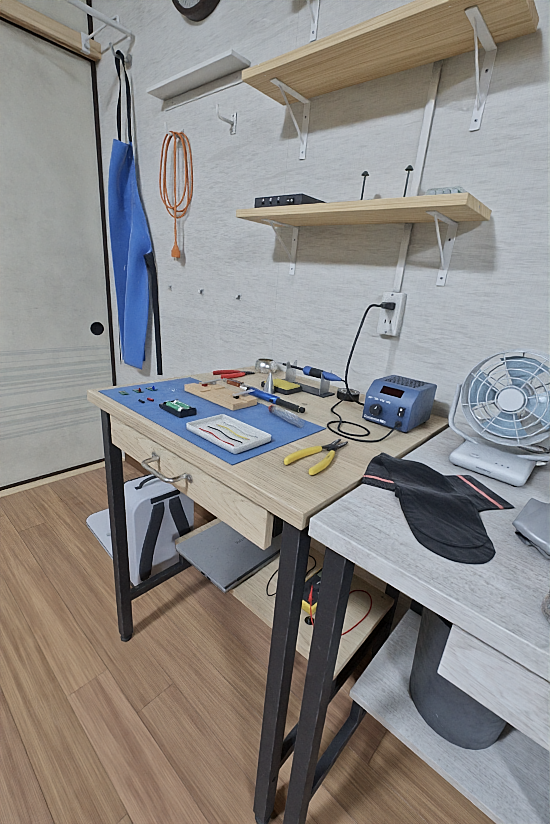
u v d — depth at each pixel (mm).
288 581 520
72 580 1247
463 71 702
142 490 1163
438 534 423
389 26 634
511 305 726
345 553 414
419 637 718
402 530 432
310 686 534
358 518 447
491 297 745
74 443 1869
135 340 1599
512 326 732
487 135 698
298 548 495
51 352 1674
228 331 1286
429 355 849
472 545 410
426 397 750
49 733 838
